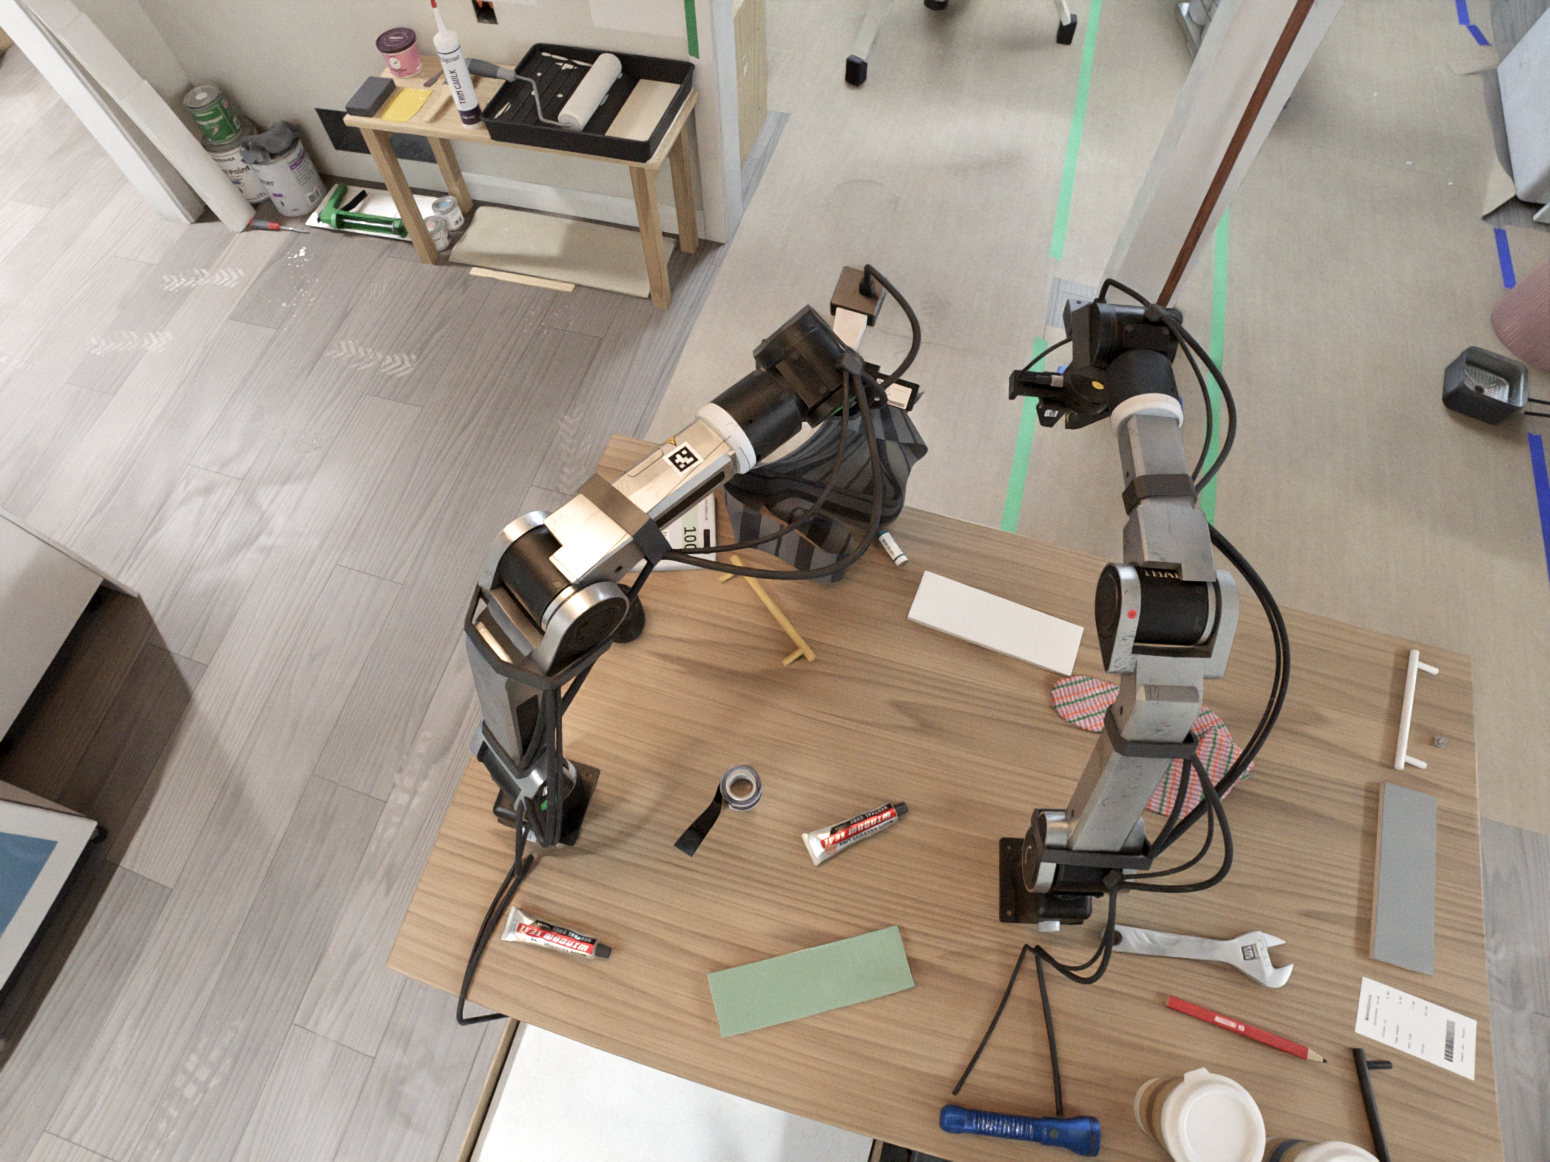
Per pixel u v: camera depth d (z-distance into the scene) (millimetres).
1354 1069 788
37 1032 1485
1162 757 631
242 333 2216
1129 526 643
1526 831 1580
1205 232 1759
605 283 2224
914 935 864
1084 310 734
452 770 1699
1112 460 1976
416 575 1888
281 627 1840
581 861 904
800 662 995
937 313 2173
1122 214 2330
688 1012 837
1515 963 1478
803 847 906
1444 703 949
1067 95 2567
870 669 990
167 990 1515
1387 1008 811
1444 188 2383
